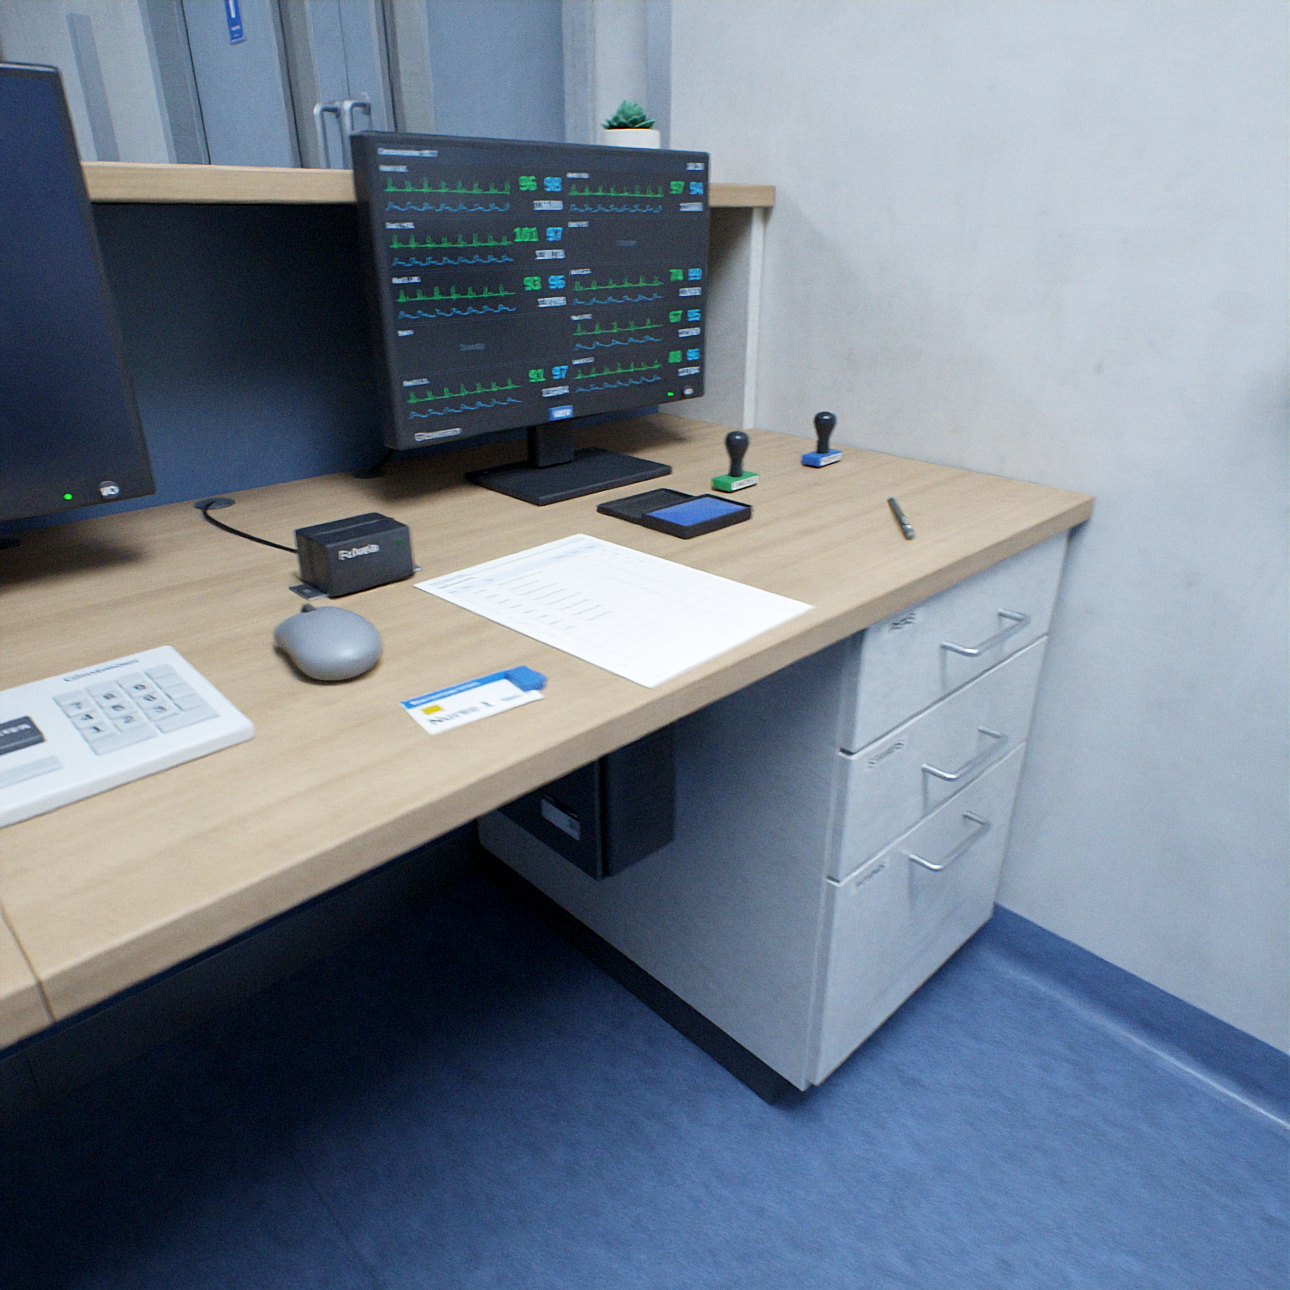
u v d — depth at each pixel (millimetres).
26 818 525
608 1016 1358
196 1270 1030
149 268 1010
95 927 448
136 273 1003
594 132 1625
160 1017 1297
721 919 1164
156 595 835
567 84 1621
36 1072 1197
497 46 1861
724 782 1081
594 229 1104
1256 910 1156
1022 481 1202
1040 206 1095
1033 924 1396
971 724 1119
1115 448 1114
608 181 1097
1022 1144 1173
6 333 741
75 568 898
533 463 1207
